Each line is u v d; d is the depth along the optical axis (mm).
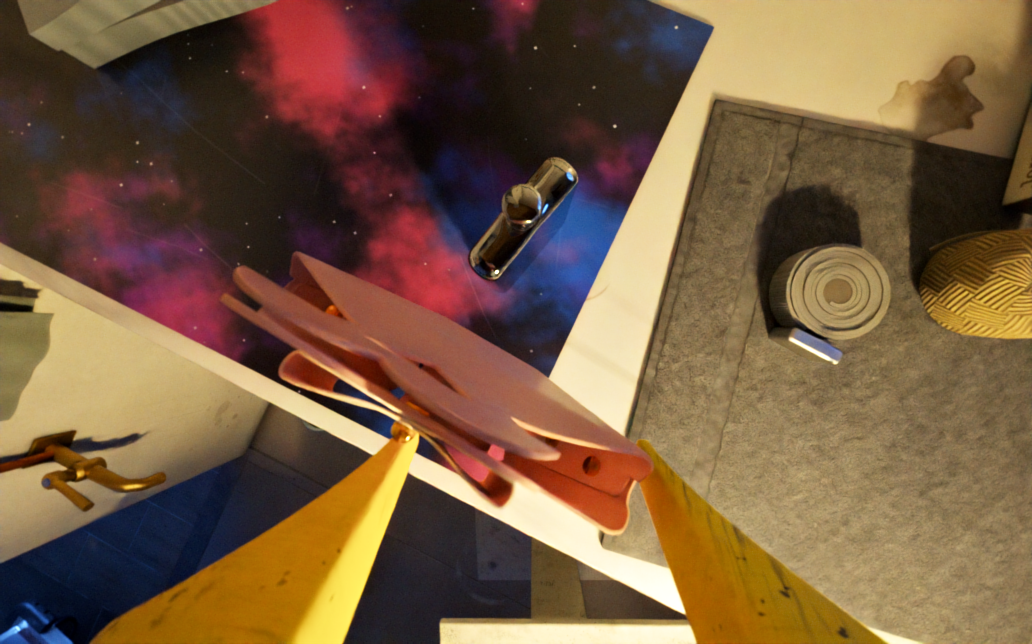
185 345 362
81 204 368
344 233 350
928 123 322
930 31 323
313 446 1252
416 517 1230
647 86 335
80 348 650
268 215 356
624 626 496
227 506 1273
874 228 319
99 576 1298
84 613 1299
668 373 328
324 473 1248
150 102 366
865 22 327
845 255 296
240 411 1142
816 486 318
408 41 350
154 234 363
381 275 347
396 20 351
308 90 356
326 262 351
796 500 319
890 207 319
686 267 329
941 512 311
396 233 347
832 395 318
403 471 109
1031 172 295
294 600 60
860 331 293
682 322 328
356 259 349
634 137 335
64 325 612
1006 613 305
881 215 319
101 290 365
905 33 324
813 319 297
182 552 1282
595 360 336
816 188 323
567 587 745
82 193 369
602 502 115
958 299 278
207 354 360
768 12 332
